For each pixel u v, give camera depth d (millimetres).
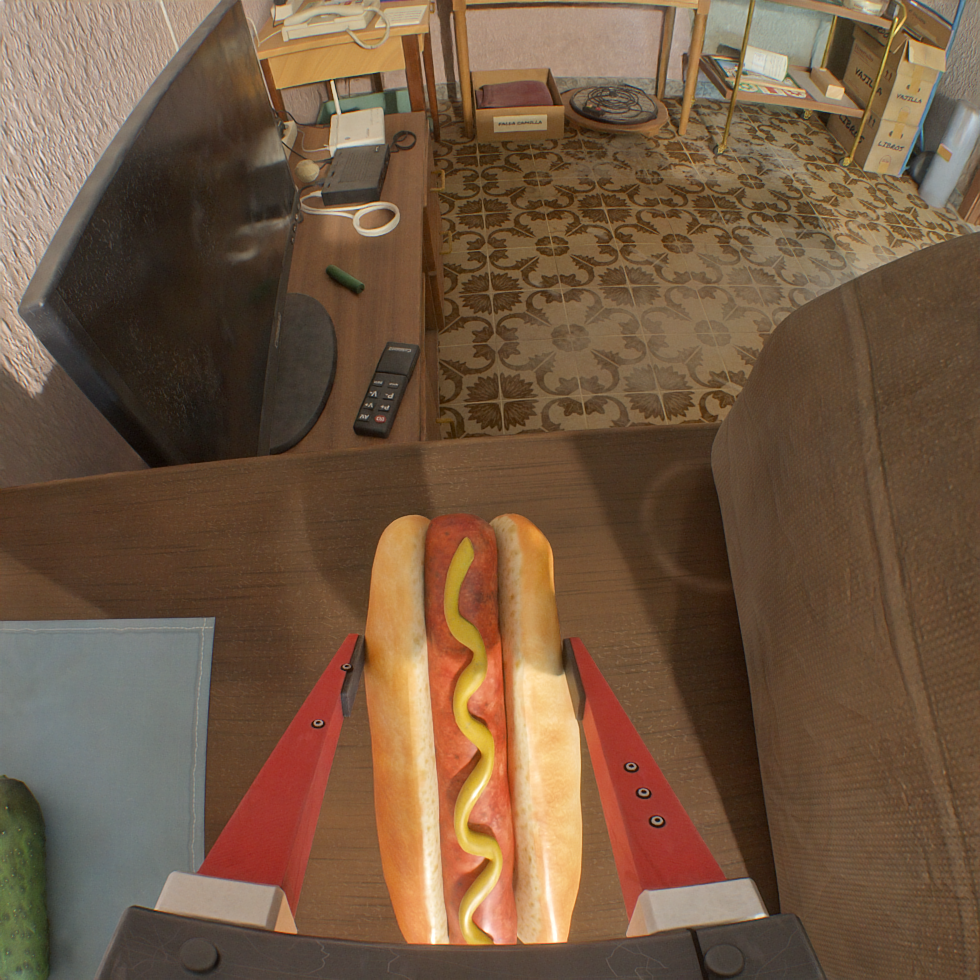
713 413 1490
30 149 538
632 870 107
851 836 179
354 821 281
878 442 185
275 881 97
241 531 358
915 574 157
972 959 112
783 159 2058
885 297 206
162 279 499
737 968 69
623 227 1835
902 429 176
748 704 299
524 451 375
